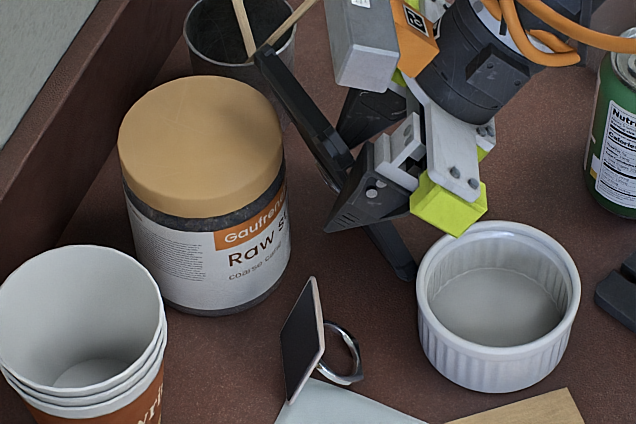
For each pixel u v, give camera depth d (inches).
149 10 38.32
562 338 33.60
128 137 33.22
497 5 29.23
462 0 30.04
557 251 34.20
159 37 39.46
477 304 35.20
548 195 37.43
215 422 33.88
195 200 32.18
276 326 35.37
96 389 29.54
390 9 29.60
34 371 32.49
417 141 29.95
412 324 35.30
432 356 34.30
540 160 38.10
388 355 34.81
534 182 37.69
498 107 30.90
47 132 34.63
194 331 35.35
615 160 35.18
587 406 33.84
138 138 33.19
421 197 29.45
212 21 38.11
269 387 34.39
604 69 34.32
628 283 35.35
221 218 37.29
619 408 33.77
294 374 33.73
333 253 36.57
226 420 33.91
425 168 30.35
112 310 32.58
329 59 40.34
